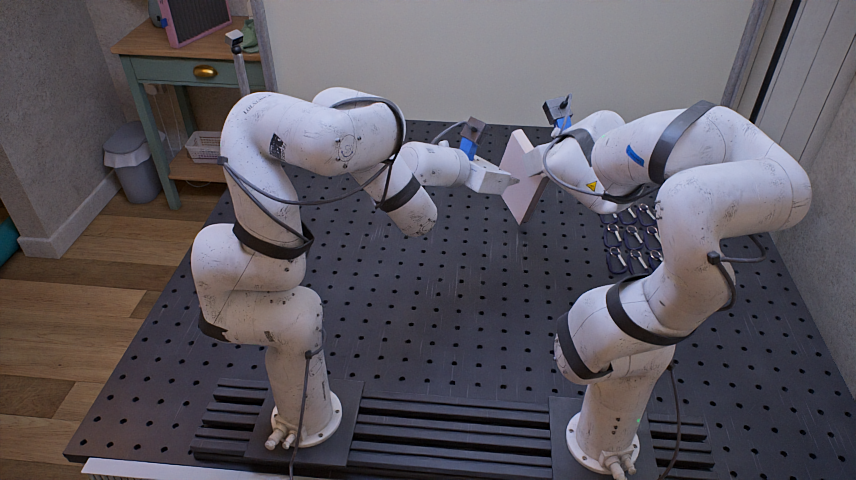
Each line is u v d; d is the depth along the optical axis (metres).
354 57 1.962
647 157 0.750
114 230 2.752
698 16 1.787
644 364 0.884
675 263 0.681
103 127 2.859
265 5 1.882
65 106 2.594
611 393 0.948
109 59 2.835
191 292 1.441
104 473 1.094
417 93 2.022
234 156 0.788
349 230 1.624
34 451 1.912
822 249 2.059
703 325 1.374
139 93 2.497
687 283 0.689
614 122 1.016
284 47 1.963
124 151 2.703
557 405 1.153
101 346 2.238
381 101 0.850
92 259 2.601
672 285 0.720
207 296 0.887
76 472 1.860
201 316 0.927
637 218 1.688
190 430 1.159
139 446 1.141
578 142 0.998
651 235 1.618
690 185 0.657
